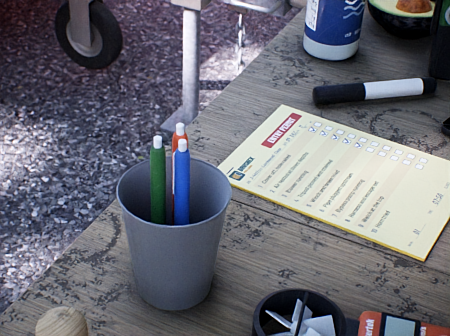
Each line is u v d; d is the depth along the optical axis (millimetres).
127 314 652
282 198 769
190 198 672
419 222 749
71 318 543
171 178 665
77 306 657
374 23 1063
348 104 908
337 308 629
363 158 824
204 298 668
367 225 743
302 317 621
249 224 743
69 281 679
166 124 2214
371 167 812
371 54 998
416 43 1023
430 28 949
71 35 2351
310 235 734
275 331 644
